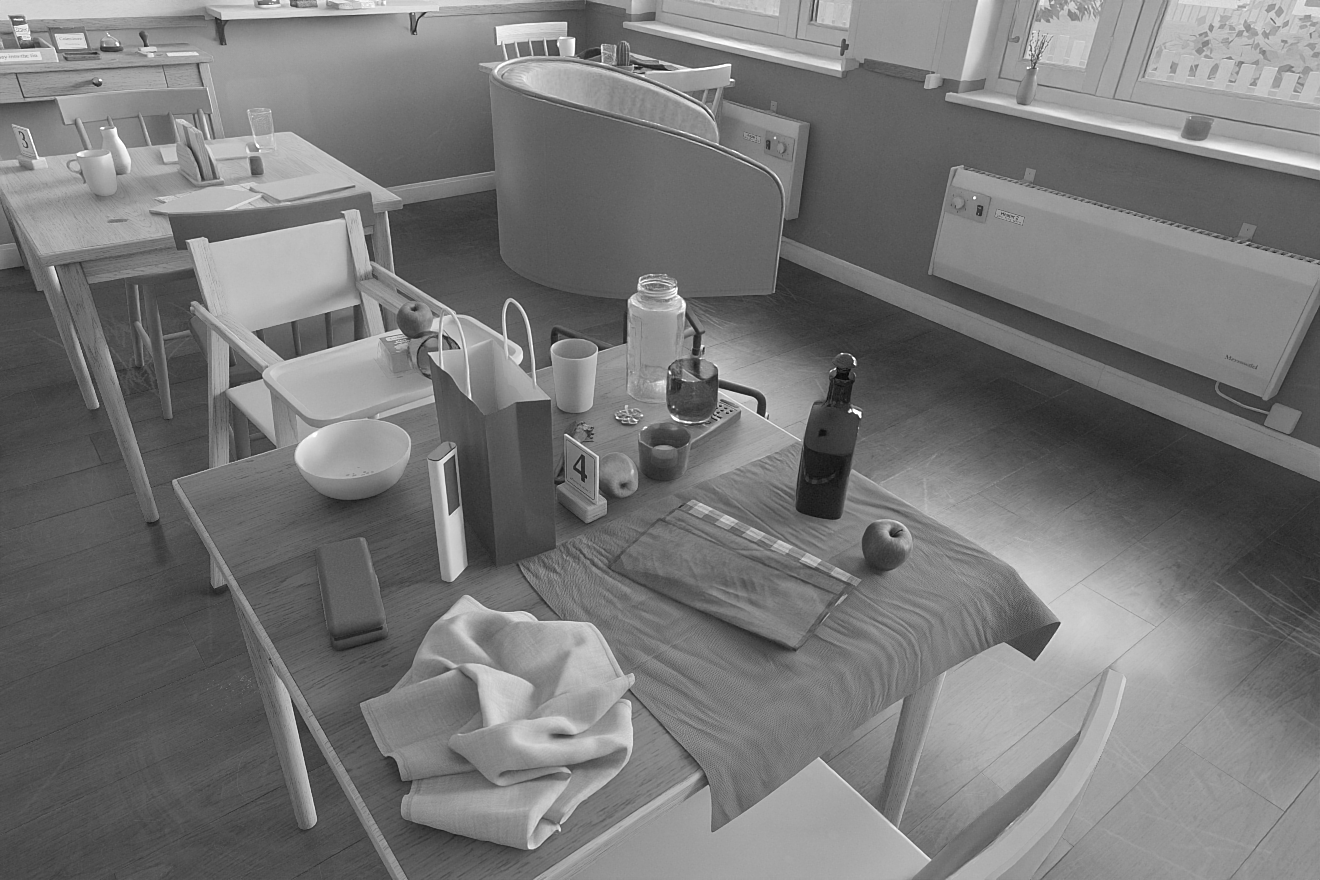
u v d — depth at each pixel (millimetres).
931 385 3141
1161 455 2799
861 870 1095
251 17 3675
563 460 1300
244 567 1093
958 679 1976
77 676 1902
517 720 835
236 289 1759
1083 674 2005
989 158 3221
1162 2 2805
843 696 969
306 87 4101
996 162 3205
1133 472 2712
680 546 1142
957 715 1891
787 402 3002
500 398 1194
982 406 3025
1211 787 1769
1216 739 1869
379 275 1915
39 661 1934
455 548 1068
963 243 3294
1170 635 2122
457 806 798
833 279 3955
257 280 1779
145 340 2819
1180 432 2923
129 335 3242
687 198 2170
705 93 3534
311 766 1730
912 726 1288
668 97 2668
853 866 1099
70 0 3470
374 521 1177
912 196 3520
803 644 1011
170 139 3864
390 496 1225
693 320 2474
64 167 2423
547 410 1032
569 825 812
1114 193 2921
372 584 1020
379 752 872
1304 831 1698
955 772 1770
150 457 2594
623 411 1439
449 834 801
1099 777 1776
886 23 3387
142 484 2277
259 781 1699
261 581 1072
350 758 865
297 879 1540
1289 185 2550
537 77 2448
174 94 2790
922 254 3564
